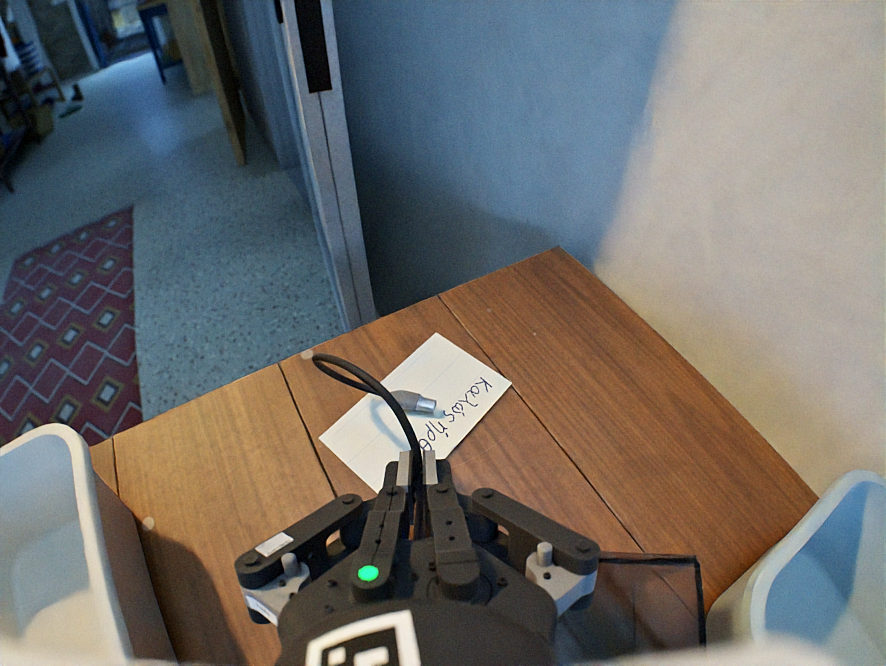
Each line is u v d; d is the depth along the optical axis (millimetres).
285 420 292
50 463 204
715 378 326
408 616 76
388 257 1032
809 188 202
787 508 239
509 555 149
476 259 635
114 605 144
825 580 201
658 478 261
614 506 250
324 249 1197
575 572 124
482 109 463
